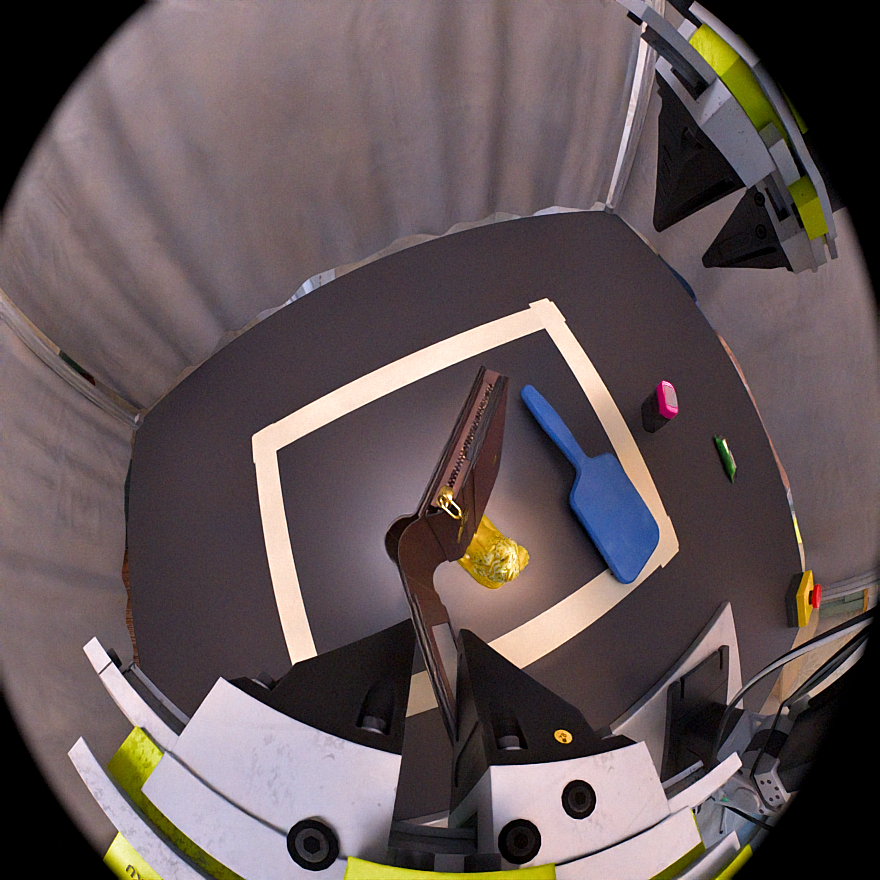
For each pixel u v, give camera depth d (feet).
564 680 0.747
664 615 0.746
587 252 1.396
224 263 1.112
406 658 0.243
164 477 1.192
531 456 1.021
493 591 0.884
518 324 1.229
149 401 1.376
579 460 0.902
